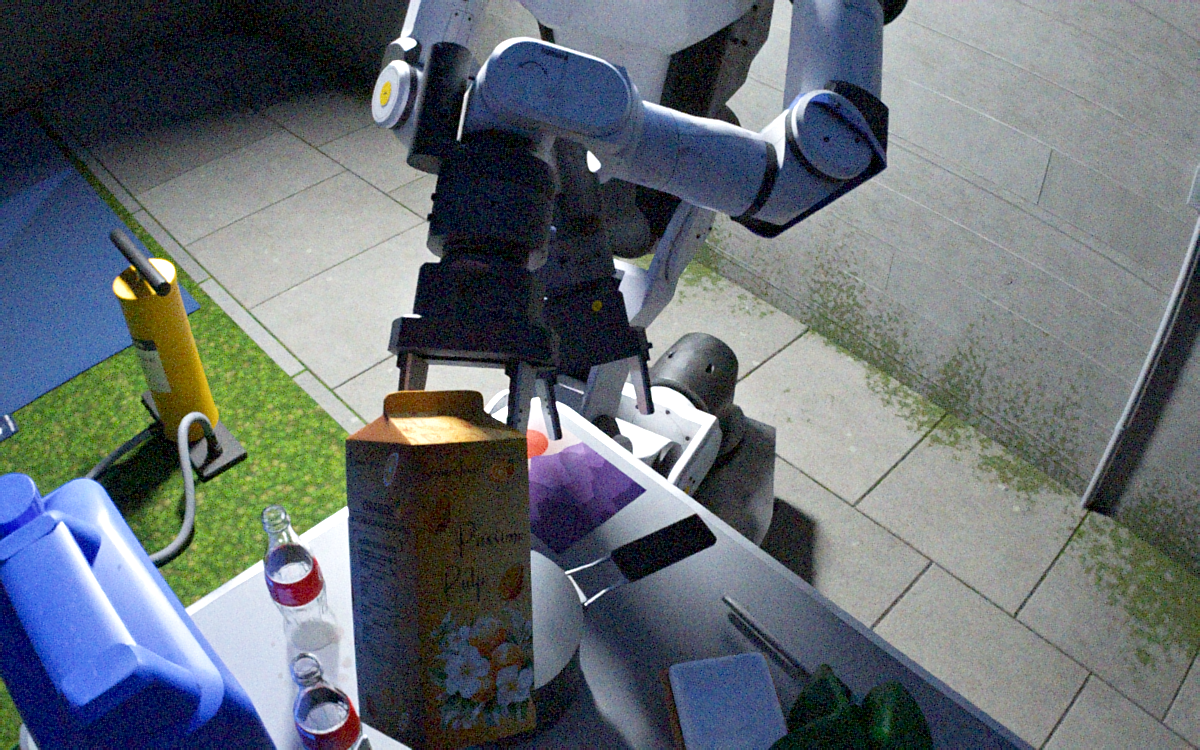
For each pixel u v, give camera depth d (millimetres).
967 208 1844
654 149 744
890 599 1760
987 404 2032
